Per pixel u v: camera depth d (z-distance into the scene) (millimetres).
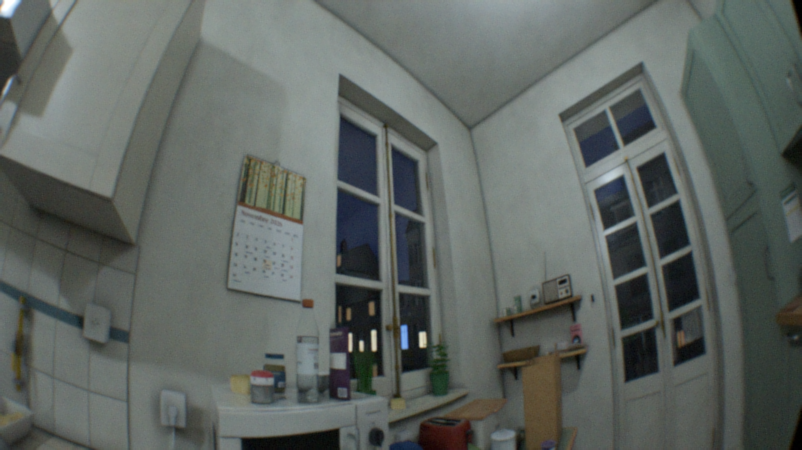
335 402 601
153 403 533
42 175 243
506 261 2141
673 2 896
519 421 1729
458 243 1915
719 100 497
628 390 1171
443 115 2320
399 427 1148
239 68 1039
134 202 554
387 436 623
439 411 1355
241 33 1080
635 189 1368
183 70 812
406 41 1840
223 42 1000
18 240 251
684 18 832
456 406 1463
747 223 397
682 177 1030
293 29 1329
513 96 2266
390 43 1852
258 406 482
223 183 892
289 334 934
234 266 845
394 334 1431
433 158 2115
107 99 392
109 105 396
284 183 1069
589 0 1312
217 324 760
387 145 1809
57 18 241
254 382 522
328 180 1249
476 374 1687
